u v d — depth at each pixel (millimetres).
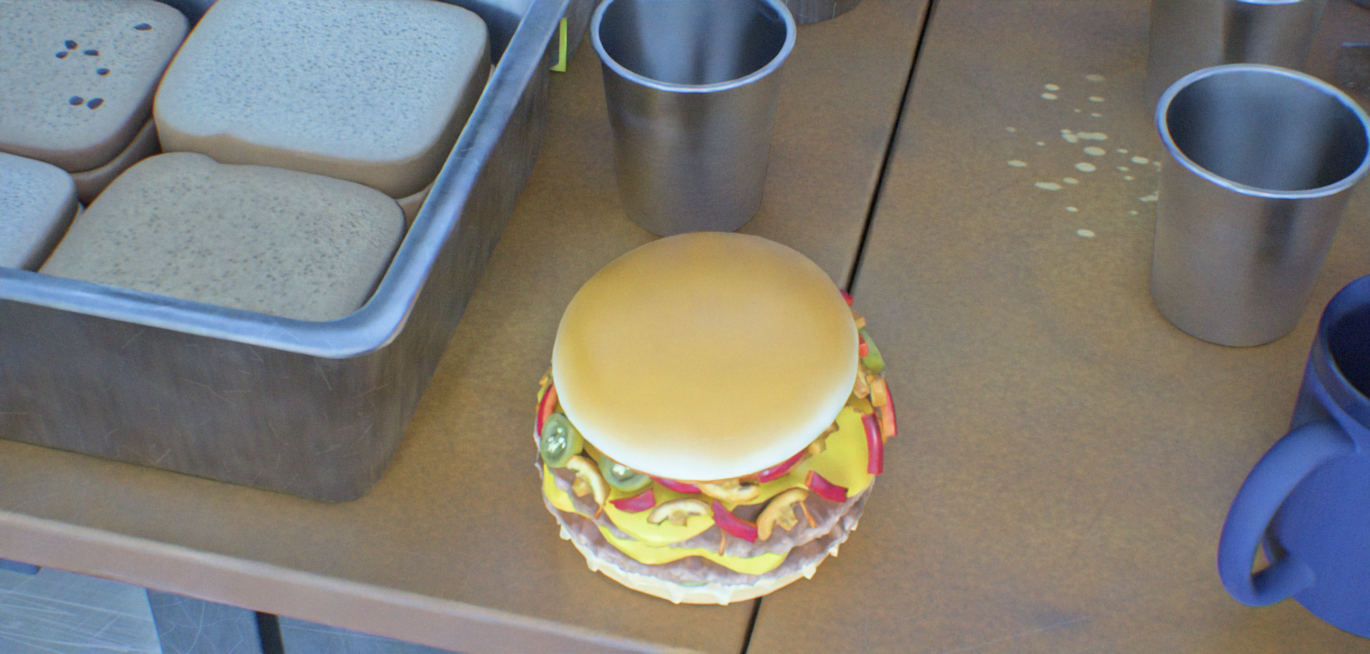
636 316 686
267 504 741
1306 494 687
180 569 730
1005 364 797
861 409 715
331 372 684
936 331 810
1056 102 918
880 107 915
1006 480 753
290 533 731
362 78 820
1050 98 919
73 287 673
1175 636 701
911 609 709
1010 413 777
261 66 825
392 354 713
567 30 914
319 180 784
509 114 744
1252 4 834
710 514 674
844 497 694
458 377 789
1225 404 782
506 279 830
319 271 747
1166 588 716
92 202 775
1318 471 677
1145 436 769
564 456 691
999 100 919
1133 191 873
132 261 749
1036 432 770
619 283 700
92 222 765
